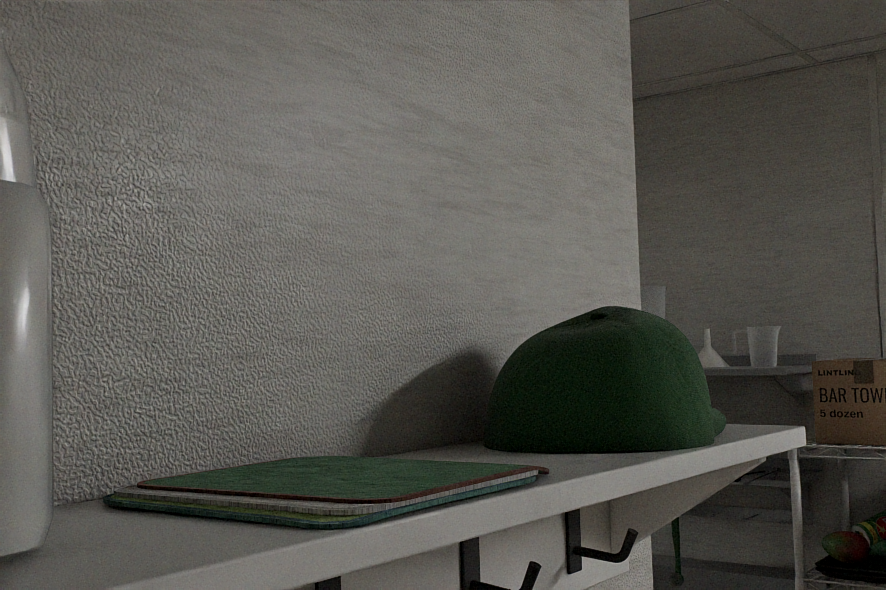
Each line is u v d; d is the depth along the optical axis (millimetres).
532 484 564
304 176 706
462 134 860
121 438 577
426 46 827
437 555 767
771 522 3200
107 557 392
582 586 934
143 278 595
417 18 819
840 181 3099
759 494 3226
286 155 693
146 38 607
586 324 813
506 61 921
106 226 578
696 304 3370
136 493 524
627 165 1101
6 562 390
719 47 2936
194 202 628
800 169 3174
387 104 783
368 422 744
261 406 662
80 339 560
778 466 3179
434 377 809
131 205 592
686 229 3399
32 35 549
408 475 548
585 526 945
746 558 3246
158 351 601
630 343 753
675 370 750
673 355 758
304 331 697
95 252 571
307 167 709
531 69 954
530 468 569
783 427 895
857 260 3063
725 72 3208
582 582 934
